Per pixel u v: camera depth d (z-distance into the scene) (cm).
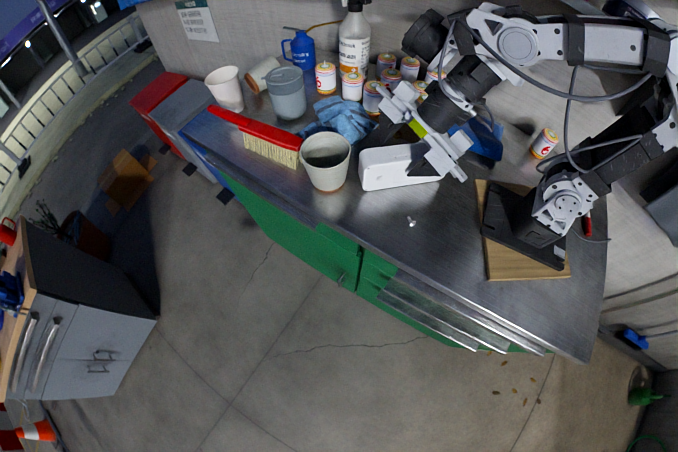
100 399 79.0
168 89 118.4
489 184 47.5
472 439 86.8
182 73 142.3
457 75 27.3
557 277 38.4
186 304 117.5
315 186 46.2
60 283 51.5
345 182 48.2
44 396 32.3
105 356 71.4
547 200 31.9
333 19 62.5
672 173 28.5
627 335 74.1
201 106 109.5
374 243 42.6
